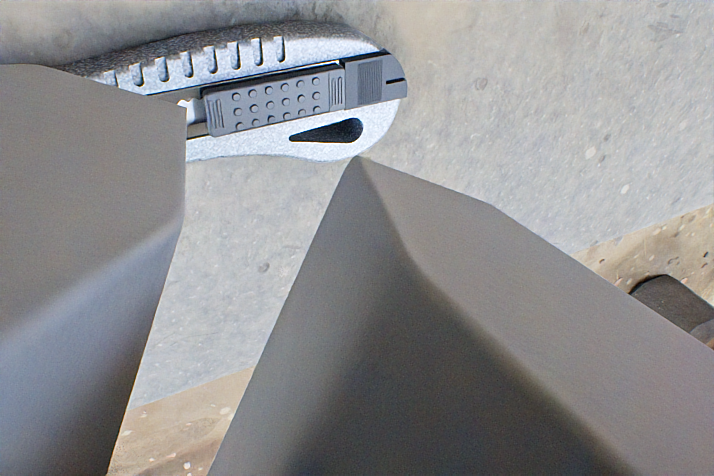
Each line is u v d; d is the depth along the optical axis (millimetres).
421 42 141
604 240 224
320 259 55
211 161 135
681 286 1889
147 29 113
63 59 110
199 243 146
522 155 178
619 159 199
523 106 167
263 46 114
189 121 118
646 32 171
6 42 105
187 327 159
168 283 148
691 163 219
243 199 144
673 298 1847
